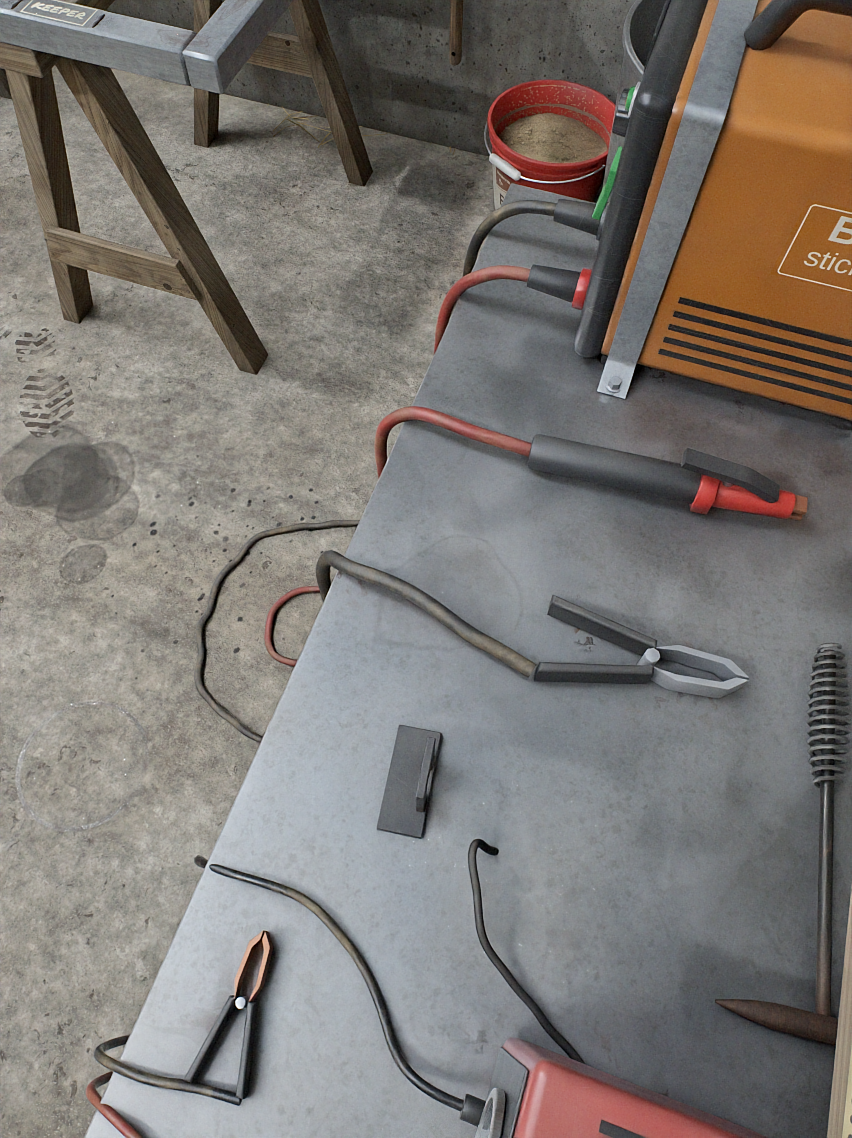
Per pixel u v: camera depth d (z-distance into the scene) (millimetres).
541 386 783
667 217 624
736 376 744
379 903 568
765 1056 528
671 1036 533
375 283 1883
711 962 553
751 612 675
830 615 674
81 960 1228
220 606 1501
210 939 557
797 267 628
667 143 579
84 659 1450
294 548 1558
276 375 1754
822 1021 523
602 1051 529
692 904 570
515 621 669
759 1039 533
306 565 1542
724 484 690
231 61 1074
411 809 592
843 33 595
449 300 837
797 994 545
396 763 608
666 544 704
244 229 1961
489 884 575
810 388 727
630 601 678
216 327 1652
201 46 1047
